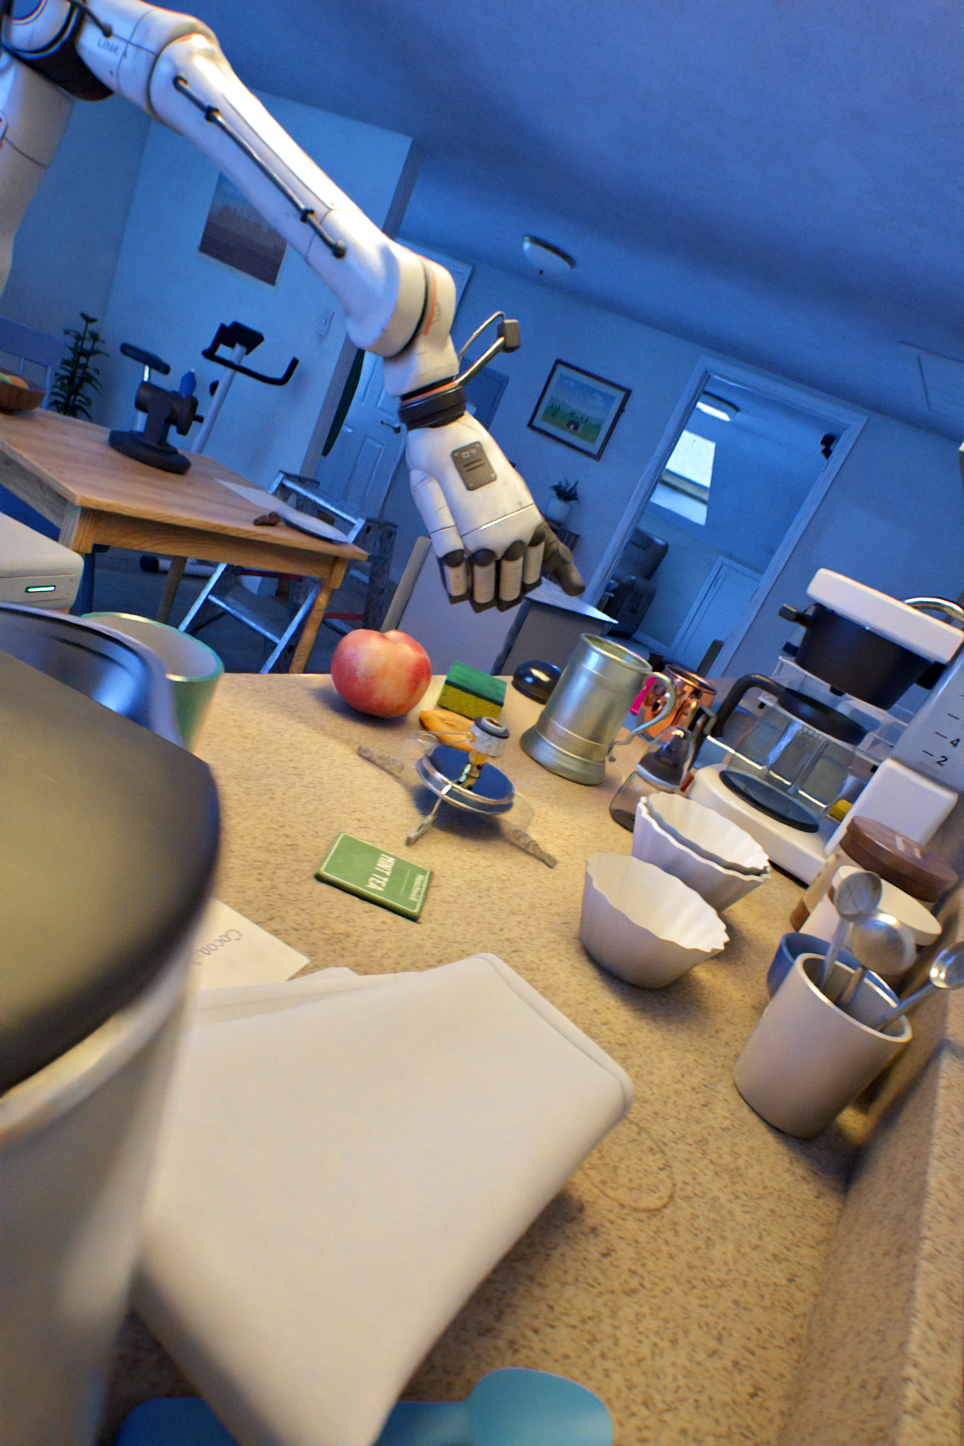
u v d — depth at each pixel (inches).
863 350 133.75
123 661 5.91
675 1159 16.41
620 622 320.95
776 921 30.15
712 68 75.55
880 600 32.17
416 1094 10.53
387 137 140.56
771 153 85.59
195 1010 10.04
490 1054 12.52
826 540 175.73
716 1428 11.77
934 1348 9.99
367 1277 7.42
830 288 114.34
